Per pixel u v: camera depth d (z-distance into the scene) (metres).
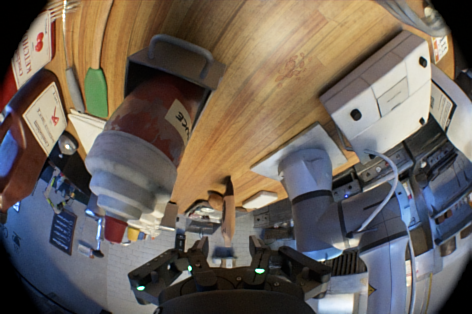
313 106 0.188
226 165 0.328
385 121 0.130
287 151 0.268
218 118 0.215
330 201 0.218
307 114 0.202
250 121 0.220
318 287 0.057
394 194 0.117
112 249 1.118
